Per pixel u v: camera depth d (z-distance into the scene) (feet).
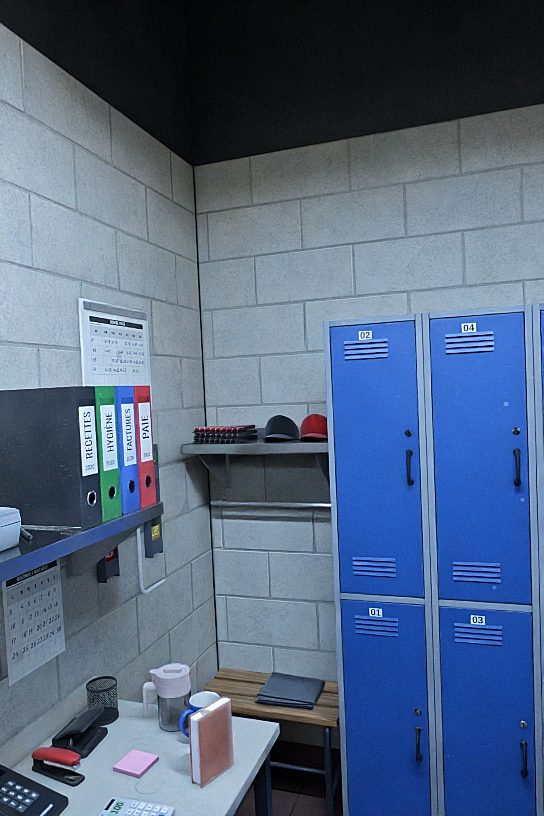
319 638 7.940
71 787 4.384
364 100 7.366
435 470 5.978
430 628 6.075
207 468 8.346
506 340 5.698
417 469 6.034
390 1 7.201
